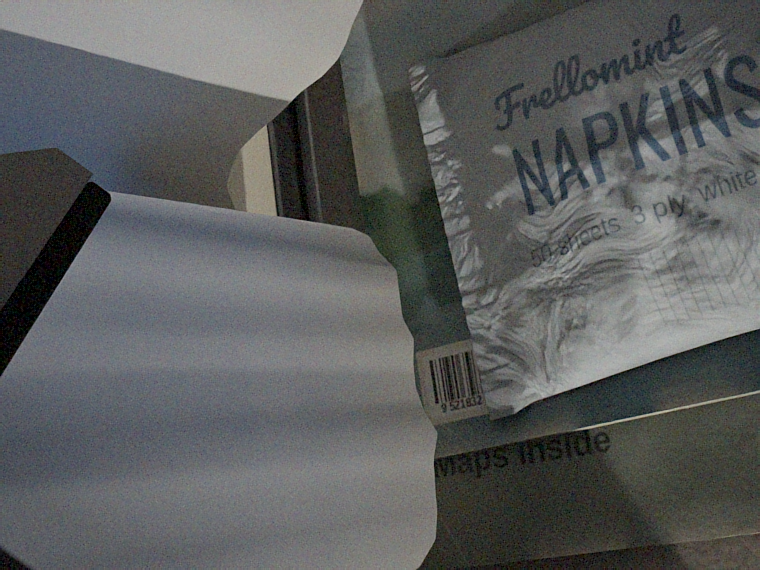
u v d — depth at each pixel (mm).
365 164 552
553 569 486
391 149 546
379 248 540
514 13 532
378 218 543
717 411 464
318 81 582
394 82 552
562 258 485
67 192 94
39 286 85
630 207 471
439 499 507
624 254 469
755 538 455
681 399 465
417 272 529
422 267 528
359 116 558
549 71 501
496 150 509
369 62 560
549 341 487
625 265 469
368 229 545
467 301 510
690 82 470
